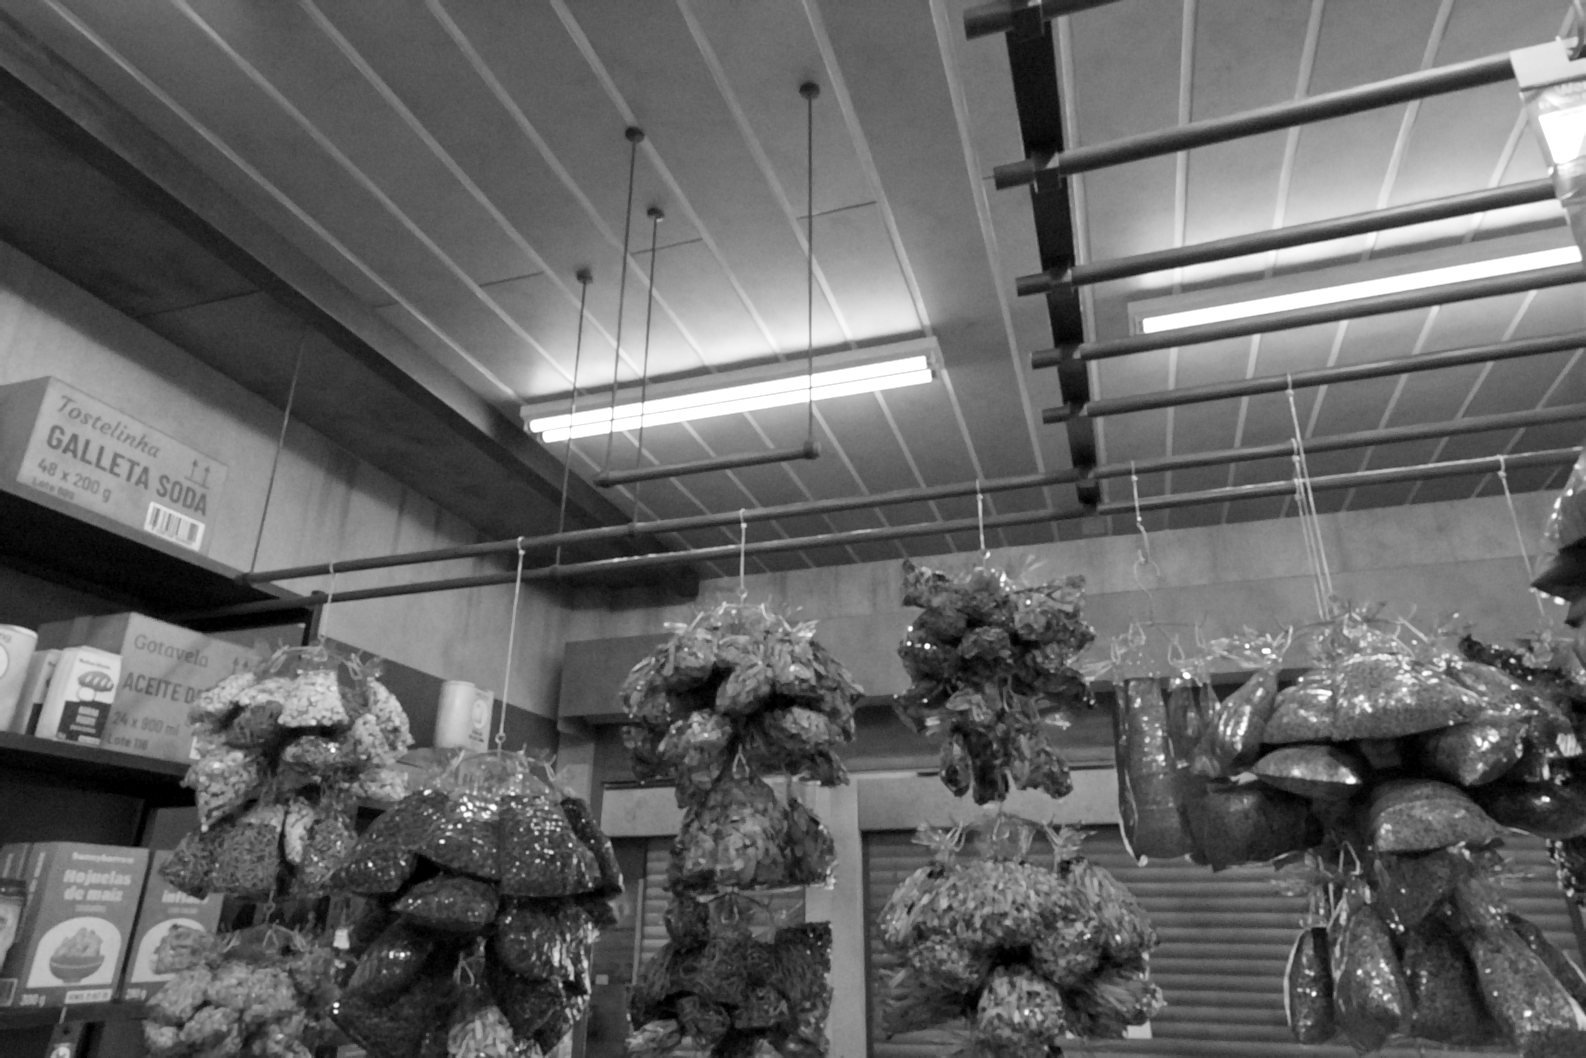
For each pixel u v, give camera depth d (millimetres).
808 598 4181
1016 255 2289
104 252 2304
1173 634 3337
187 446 2218
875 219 2177
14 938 1771
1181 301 2415
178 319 2549
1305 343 2623
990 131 1940
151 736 2095
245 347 2666
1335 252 2279
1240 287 2381
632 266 2341
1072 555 3897
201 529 2227
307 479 3044
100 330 2465
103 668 1974
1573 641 939
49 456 1927
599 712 3901
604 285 2401
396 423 3052
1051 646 1478
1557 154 648
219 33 1747
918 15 1700
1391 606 3165
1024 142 982
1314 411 2968
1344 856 1181
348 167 2049
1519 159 2014
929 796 5846
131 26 1737
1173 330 1268
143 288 2429
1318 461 3265
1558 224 2194
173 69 1820
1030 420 3024
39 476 1905
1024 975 1273
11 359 2257
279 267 2217
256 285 2246
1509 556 3429
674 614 4353
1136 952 1326
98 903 1902
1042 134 973
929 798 5842
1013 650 1532
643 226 2202
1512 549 3434
